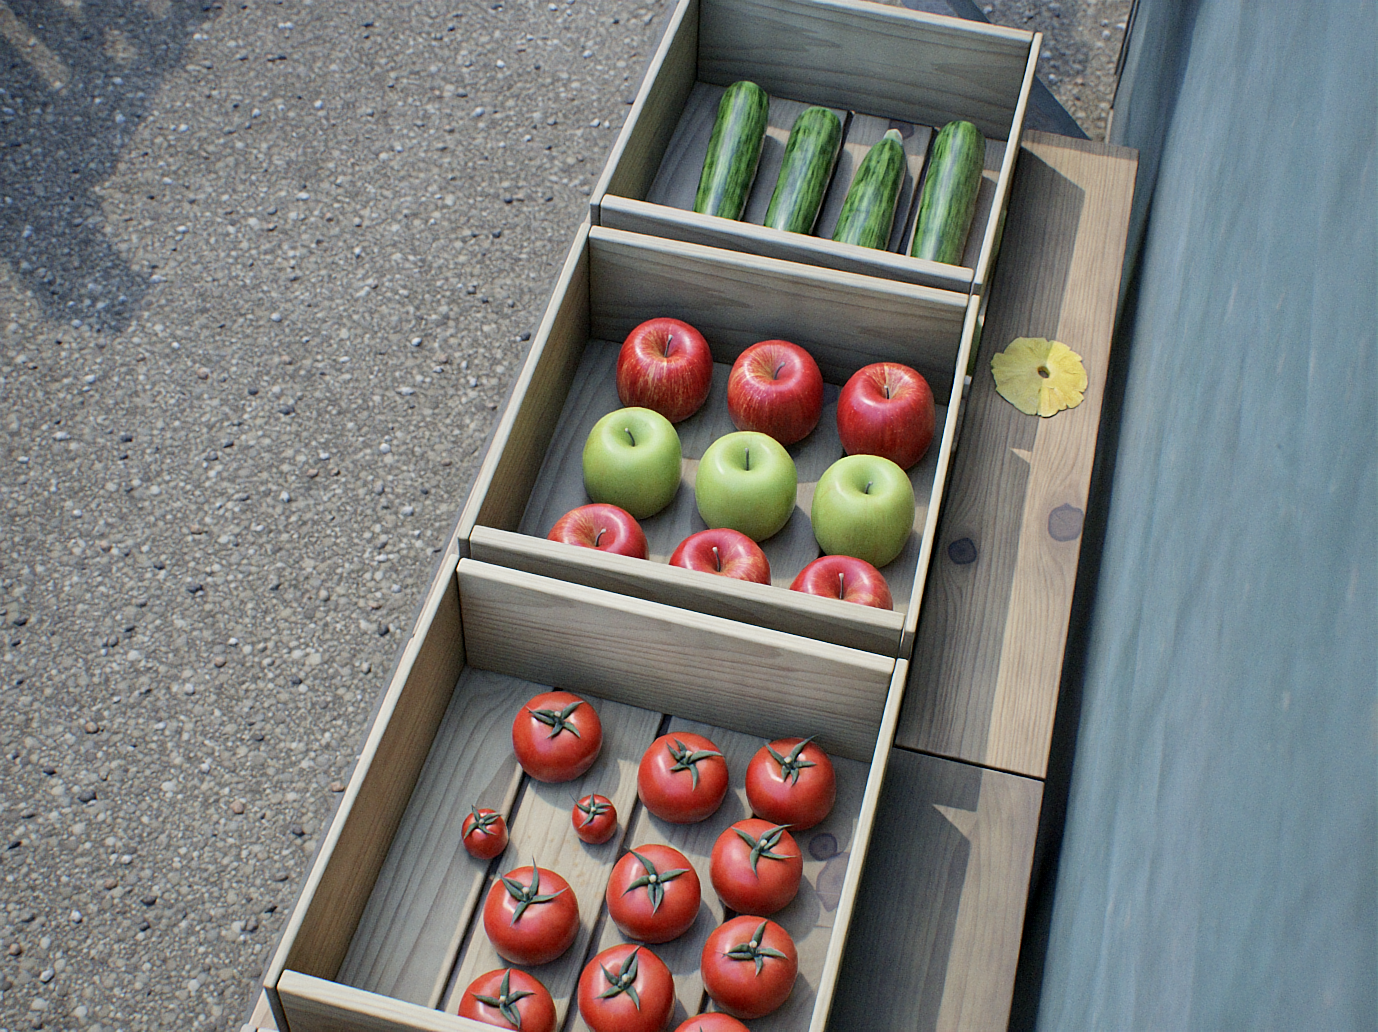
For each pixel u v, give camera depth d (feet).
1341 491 2.010
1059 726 5.000
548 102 9.517
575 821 4.014
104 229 8.854
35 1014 6.436
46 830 6.876
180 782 7.015
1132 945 2.855
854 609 4.014
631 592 4.111
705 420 4.827
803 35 5.442
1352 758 1.723
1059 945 3.843
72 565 7.627
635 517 4.578
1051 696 4.362
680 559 4.284
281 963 3.477
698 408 4.781
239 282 8.659
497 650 4.246
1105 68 9.810
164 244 8.802
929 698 4.350
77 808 6.936
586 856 4.039
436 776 4.153
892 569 4.543
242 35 9.787
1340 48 2.632
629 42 9.838
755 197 5.361
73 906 6.690
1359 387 2.038
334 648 7.409
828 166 5.293
